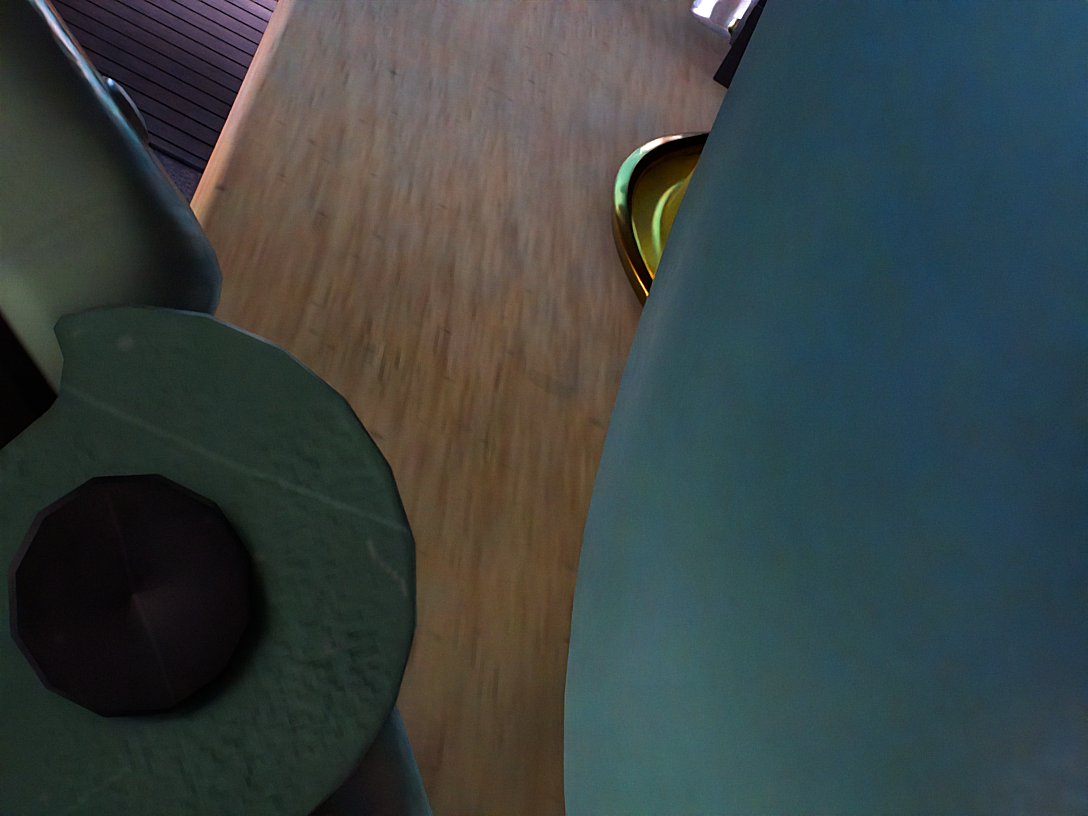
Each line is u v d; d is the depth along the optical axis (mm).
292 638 67
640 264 672
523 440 567
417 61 735
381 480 67
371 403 546
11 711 65
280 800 66
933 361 298
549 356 611
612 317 650
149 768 66
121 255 67
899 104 309
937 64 304
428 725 455
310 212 611
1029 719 289
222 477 66
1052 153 286
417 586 492
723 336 339
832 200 319
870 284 309
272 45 691
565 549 535
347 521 67
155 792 66
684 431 345
